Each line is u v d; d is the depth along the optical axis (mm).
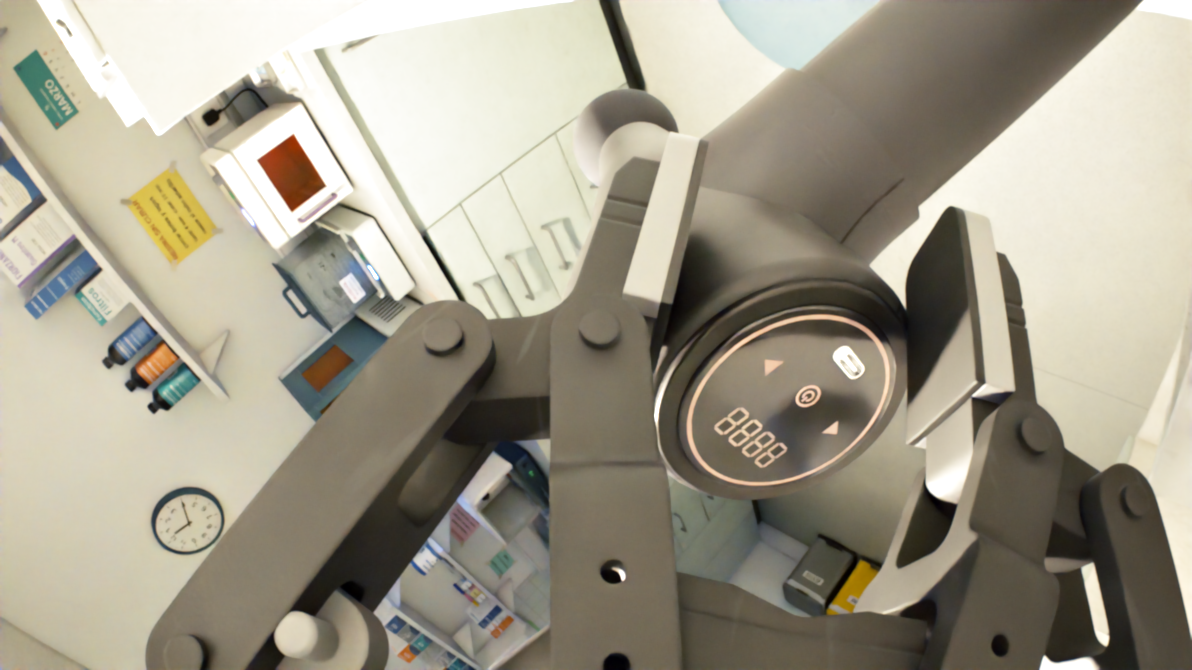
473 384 75
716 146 136
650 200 91
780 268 97
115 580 1658
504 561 2929
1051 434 71
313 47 1029
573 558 58
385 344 76
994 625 54
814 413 111
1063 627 75
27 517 1413
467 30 1344
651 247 86
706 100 1701
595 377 74
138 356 1567
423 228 1447
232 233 1665
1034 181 1147
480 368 75
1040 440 69
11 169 1088
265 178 1261
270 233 1308
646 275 84
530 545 2950
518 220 1629
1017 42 107
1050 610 54
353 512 65
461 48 1351
